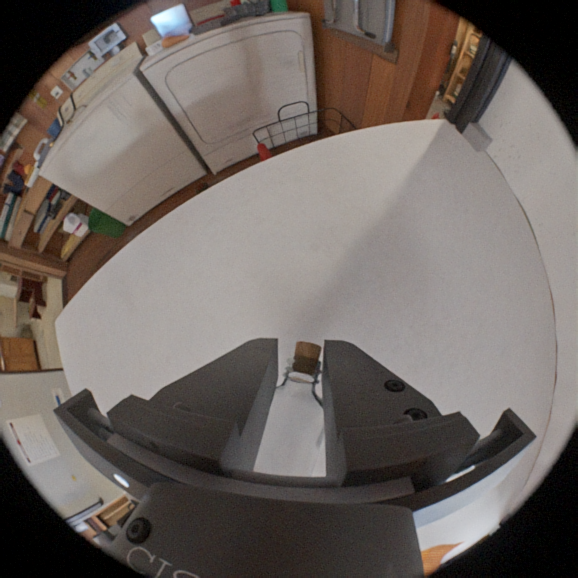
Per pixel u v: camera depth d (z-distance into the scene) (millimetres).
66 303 1298
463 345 165
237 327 196
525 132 76
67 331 233
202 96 616
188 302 206
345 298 189
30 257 833
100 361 213
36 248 929
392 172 200
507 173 167
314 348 110
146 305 213
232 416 52
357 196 201
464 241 179
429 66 239
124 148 677
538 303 146
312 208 204
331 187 205
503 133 124
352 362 85
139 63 375
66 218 993
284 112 886
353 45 374
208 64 459
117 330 215
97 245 1303
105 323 219
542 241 142
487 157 186
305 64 598
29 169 373
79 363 220
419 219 189
